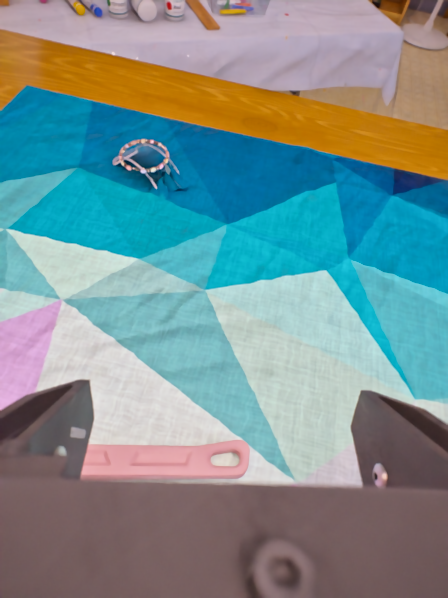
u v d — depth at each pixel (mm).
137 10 982
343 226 484
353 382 367
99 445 296
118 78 618
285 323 394
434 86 2520
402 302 427
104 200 465
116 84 608
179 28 1006
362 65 1181
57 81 595
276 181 518
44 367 342
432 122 2270
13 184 463
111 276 405
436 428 90
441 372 384
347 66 1165
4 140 505
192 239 445
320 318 404
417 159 583
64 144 514
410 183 547
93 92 589
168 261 424
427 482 74
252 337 383
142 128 551
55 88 584
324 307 412
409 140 609
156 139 541
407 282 444
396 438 86
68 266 406
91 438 315
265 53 1053
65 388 97
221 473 294
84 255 416
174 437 322
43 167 485
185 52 989
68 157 500
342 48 1112
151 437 320
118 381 343
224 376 356
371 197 521
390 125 628
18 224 430
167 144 537
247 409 342
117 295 393
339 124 613
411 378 376
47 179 474
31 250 412
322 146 576
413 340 401
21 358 344
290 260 440
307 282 428
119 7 978
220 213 474
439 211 520
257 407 343
